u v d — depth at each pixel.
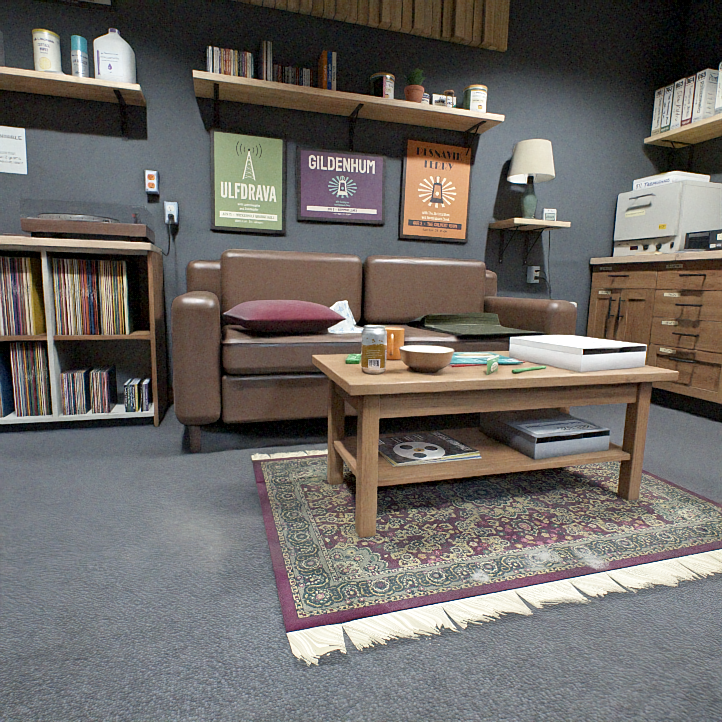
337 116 2.572
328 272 2.327
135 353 2.420
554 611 0.968
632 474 1.461
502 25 2.737
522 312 2.323
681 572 1.112
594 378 1.307
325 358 1.475
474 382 1.198
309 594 0.993
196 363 1.713
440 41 2.676
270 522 1.288
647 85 3.118
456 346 2.015
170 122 2.343
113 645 0.849
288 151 2.525
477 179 2.863
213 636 0.877
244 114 2.436
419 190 2.749
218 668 0.805
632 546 1.209
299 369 1.838
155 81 2.299
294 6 2.392
